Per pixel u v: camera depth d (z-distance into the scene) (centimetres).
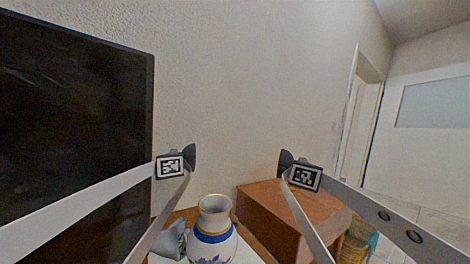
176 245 32.5
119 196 23.2
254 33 58.8
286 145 83.9
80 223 21.1
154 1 39.2
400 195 154.5
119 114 21.5
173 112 46.5
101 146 21.0
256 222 50.2
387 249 83.5
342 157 214.5
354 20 105.3
